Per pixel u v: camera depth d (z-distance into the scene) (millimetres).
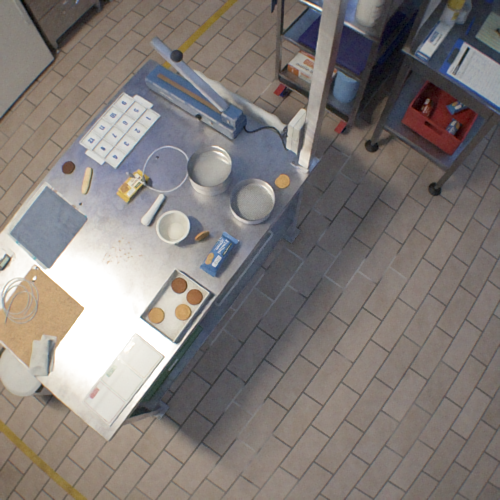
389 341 2390
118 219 1671
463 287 2448
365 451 2258
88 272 1627
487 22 1815
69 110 2745
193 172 1705
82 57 2842
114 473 2245
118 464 2257
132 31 2881
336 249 2509
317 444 2273
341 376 2353
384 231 2529
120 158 1724
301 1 1774
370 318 2420
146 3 2941
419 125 2262
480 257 2486
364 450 2259
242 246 1641
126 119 1763
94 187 1703
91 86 2783
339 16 928
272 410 2319
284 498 2209
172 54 1487
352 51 2167
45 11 2454
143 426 2305
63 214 1676
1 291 1615
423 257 2491
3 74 2494
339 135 2667
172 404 2332
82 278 1622
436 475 2213
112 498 2212
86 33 2893
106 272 1626
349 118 2479
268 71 2778
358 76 2162
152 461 2262
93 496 2213
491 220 2536
